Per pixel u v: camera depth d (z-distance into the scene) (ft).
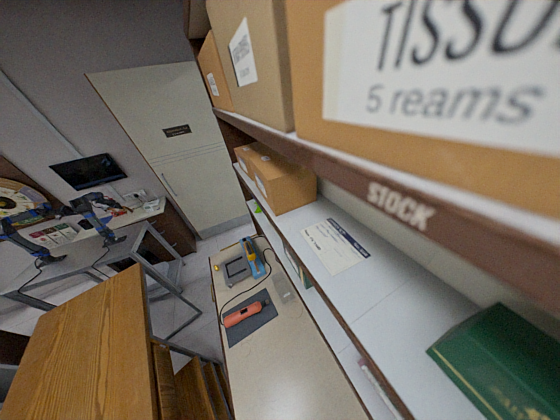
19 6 3.670
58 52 4.182
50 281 4.305
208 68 1.693
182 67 4.845
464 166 0.247
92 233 5.582
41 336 2.710
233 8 0.696
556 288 0.181
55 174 5.277
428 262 1.011
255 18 0.564
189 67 4.903
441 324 0.815
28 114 4.459
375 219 1.261
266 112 0.793
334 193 1.608
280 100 0.619
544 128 0.178
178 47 5.065
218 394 3.558
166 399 2.156
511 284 0.213
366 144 0.375
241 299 3.025
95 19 4.178
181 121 5.529
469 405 0.619
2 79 3.997
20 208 5.221
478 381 0.563
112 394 2.047
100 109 4.997
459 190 0.267
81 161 5.254
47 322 2.883
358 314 0.894
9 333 4.401
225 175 7.155
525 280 0.200
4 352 4.200
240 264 3.422
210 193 7.335
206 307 5.847
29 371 2.350
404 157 0.316
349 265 1.121
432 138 0.267
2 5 3.584
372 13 0.268
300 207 1.697
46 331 2.763
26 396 2.140
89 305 3.032
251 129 0.989
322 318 1.651
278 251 2.371
